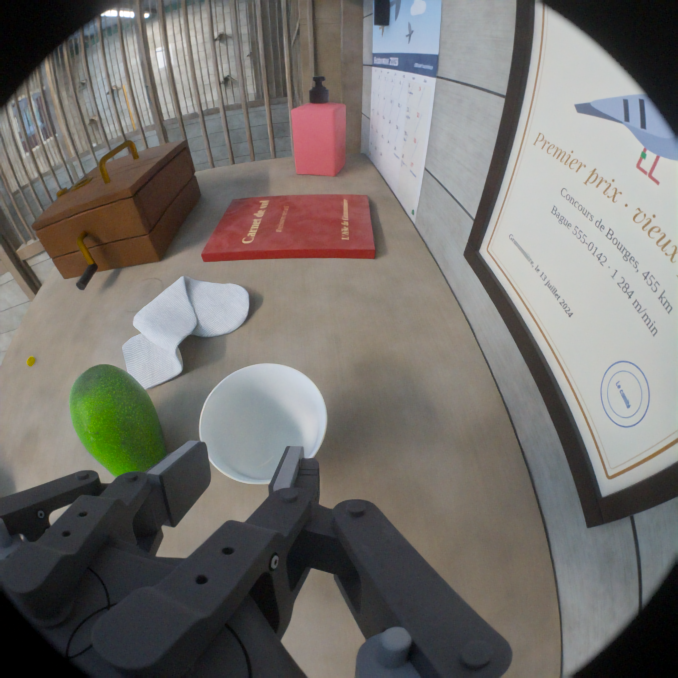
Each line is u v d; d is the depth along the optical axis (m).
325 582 0.155
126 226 0.302
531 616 0.123
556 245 0.142
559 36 0.065
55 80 0.290
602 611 0.081
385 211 0.409
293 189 0.461
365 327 0.277
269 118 0.550
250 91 2.721
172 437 0.215
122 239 0.319
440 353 0.258
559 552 0.144
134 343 0.262
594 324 0.122
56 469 0.189
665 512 0.066
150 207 0.313
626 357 0.101
